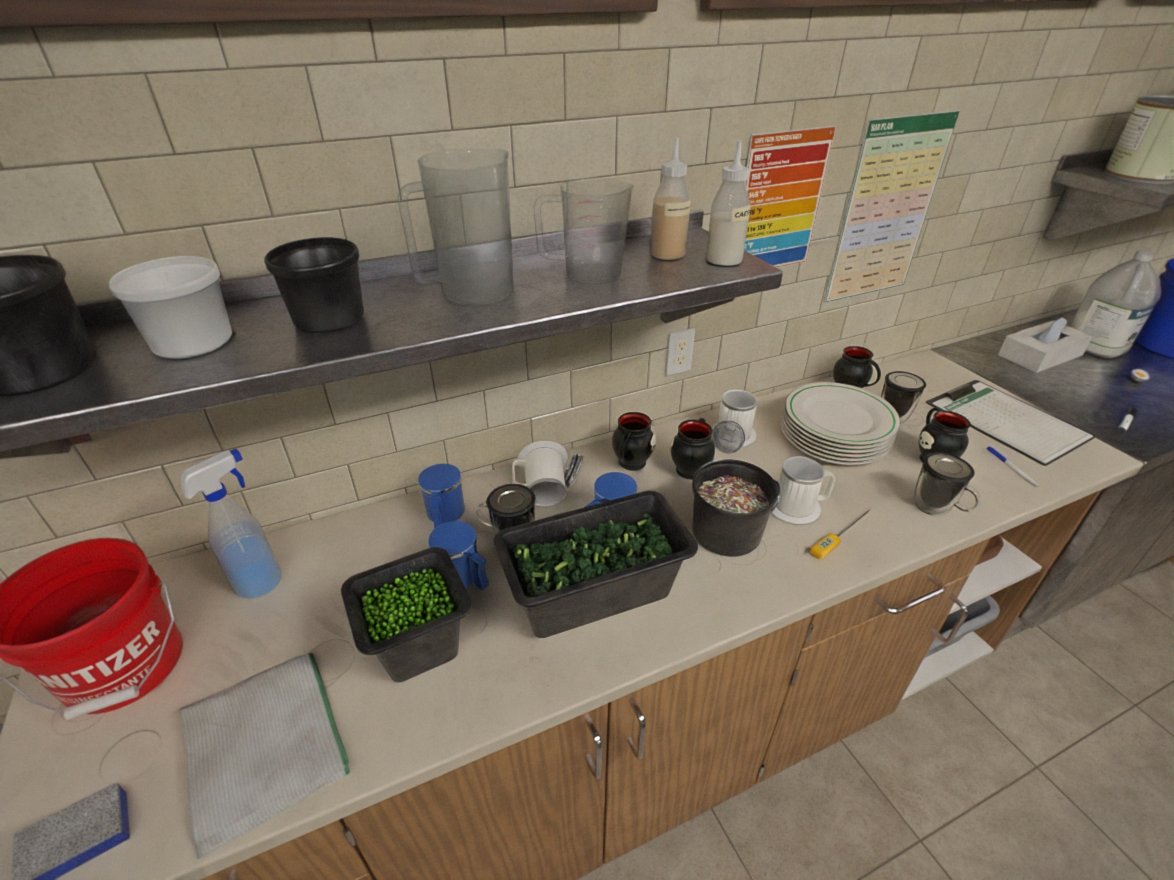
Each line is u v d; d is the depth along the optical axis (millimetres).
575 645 1065
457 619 933
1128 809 1681
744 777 1563
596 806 1277
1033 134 1587
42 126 813
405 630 952
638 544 1060
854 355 1687
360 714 967
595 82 1071
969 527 1289
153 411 796
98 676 919
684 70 1124
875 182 1449
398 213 1055
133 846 821
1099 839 1623
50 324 776
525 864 1290
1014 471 1434
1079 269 2018
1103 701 1932
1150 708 1913
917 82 1349
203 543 1246
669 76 1118
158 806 860
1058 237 1800
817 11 1167
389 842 1009
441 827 1054
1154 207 1581
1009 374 1784
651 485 1400
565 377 1392
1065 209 1766
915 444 1519
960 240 1695
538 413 1417
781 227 1406
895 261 1625
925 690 1964
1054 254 1913
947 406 1643
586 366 1402
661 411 1579
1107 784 1733
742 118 1224
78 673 900
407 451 1326
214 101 872
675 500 1360
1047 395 1694
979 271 1805
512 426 1406
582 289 1049
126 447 1080
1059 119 1597
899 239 1586
